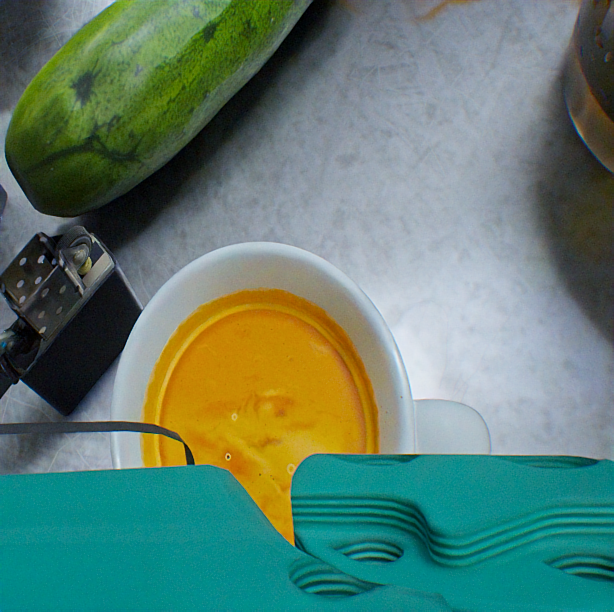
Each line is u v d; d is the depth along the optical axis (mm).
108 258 169
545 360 162
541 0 197
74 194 189
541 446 155
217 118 219
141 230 212
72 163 184
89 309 171
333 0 221
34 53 257
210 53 187
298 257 138
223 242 201
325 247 190
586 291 164
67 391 186
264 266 143
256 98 217
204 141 217
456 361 168
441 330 172
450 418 118
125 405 140
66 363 177
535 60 191
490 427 160
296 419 140
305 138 205
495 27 199
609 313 161
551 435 156
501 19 199
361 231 189
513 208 178
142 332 144
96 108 181
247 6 189
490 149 185
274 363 146
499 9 200
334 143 202
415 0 211
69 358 177
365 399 137
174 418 149
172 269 203
